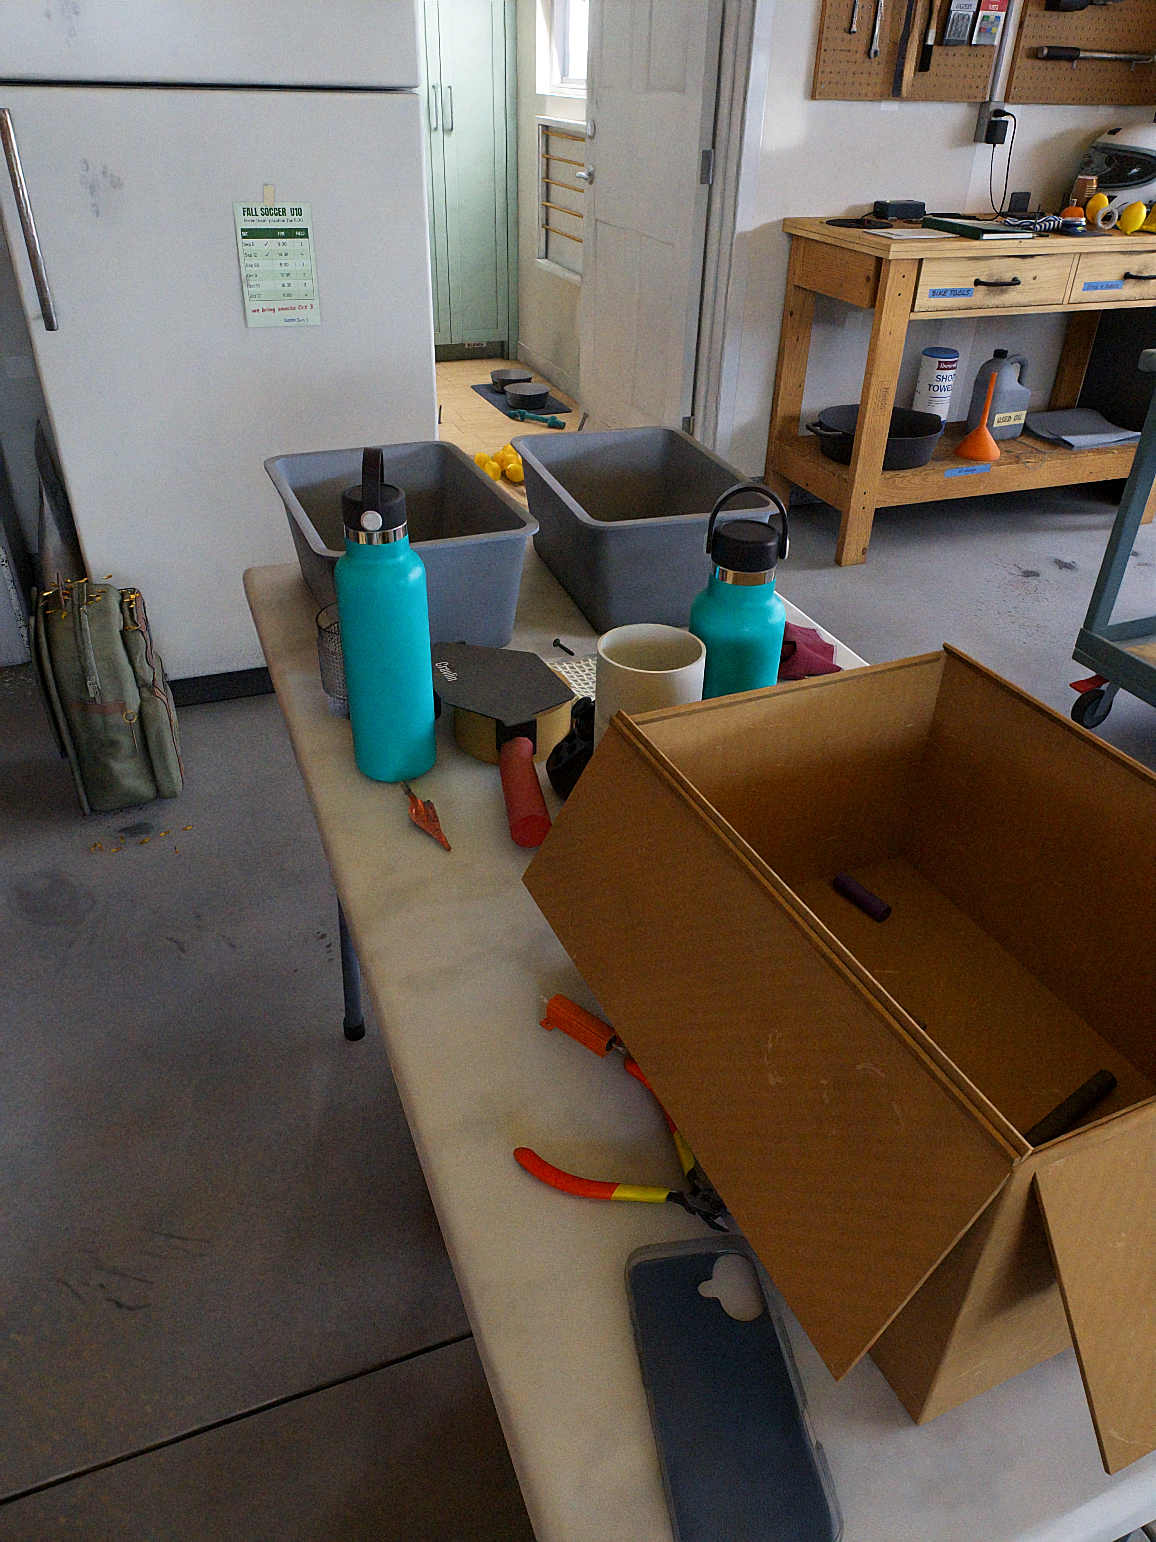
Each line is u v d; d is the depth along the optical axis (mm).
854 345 3524
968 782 782
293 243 2060
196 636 2392
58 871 2003
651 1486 490
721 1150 526
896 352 2997
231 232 2015
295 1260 1371
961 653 756
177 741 2248
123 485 2176
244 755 2347
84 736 2029
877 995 478
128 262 1981
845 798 809
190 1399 1227
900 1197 446
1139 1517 500
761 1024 526
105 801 2102
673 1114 557
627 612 1194
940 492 3355
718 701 705
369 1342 1286
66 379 2042
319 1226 1412
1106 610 2407
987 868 782
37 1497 1140
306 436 2256
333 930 1888
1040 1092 675
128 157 1899
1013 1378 535
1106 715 2526
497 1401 538
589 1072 689
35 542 2930
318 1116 1557
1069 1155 422
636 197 3594
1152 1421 421
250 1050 1657
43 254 1927
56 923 1884
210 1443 1189
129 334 2041
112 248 1960
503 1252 584
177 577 2310
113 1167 1478
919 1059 451
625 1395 523
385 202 2083
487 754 983
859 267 2974
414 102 2014
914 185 3314
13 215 1883
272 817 2160
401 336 2221
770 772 761
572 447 1381
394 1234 1405
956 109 3237
